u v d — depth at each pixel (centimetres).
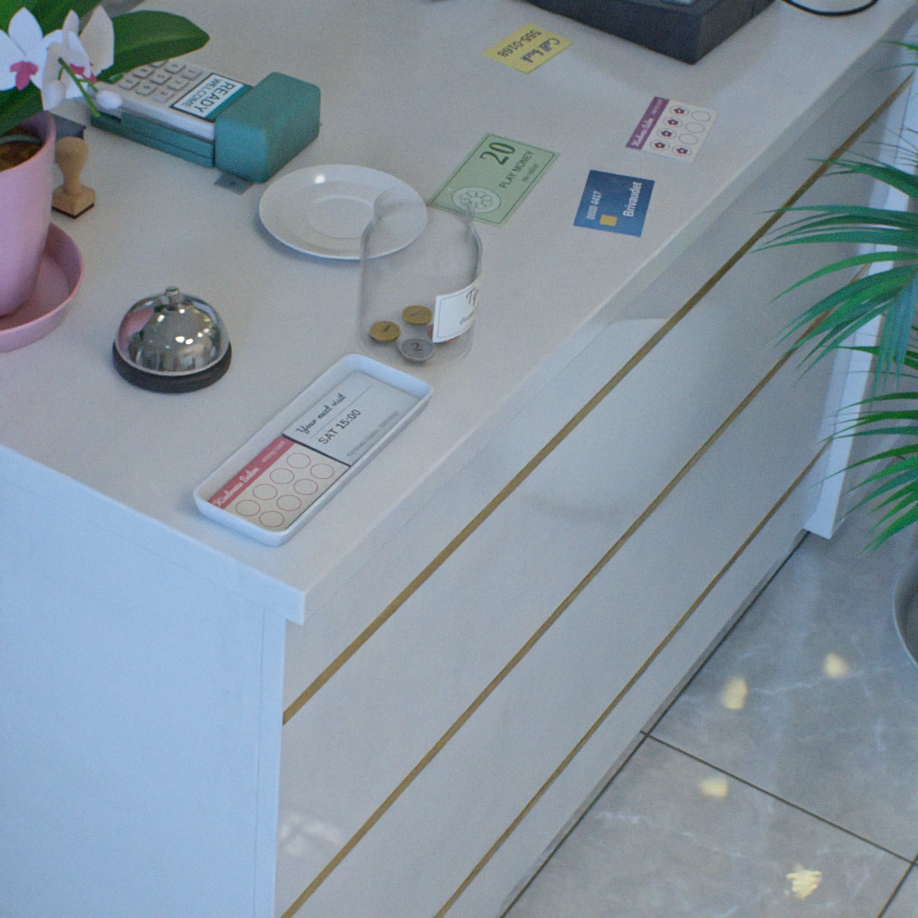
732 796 247.1
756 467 244.5
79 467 161.5
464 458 168.4
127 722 173.2
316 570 155.3
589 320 179.5
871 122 231.5
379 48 208.0
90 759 178.3
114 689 171.9
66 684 174.9
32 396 167.0
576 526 201.9
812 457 263.0
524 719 210.1
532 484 188.6
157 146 192.4
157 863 180.7
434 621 181.5
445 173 193.3
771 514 256.5
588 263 184.9
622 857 239.6
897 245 193.5
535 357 175.0
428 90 203.1
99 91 138.7
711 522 237.8
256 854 173.1
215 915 180.1
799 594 272.1
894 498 203.1
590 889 236.0
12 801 187.2
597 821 243.0
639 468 210.8
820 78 209.7
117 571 164.5
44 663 175.0
